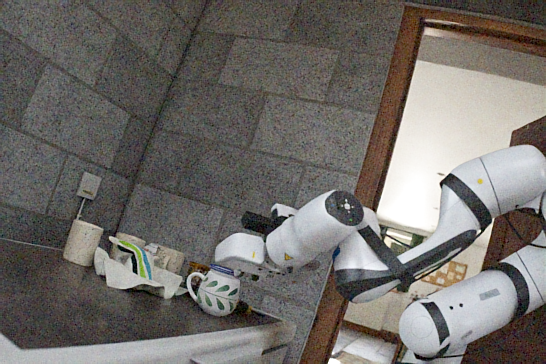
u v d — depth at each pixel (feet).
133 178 5.500
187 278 3.376
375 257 2.388
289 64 5.222
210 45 5.699
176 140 5.466
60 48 3.949
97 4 4.207
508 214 6.363
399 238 28.078
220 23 5.749
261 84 5.275
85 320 1.942
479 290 2.265
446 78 7.537
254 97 5.257
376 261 2.366
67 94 4.193
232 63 5.502
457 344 2.203
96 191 4.868
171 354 2.045
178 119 5.541
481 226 2.253
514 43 4.598
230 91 5.393
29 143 3.904
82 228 3.282
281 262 2.560
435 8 4.862
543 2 4.339
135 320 2.297
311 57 5.150
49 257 3.080
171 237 5.131
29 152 3.928
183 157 5.364
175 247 5.079
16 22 3.405
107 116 4.806
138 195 5.447
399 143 12.032
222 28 5.713
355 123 4.749
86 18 4.135
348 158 4.673
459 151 10.956
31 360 1.267
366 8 5.085
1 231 3.790
